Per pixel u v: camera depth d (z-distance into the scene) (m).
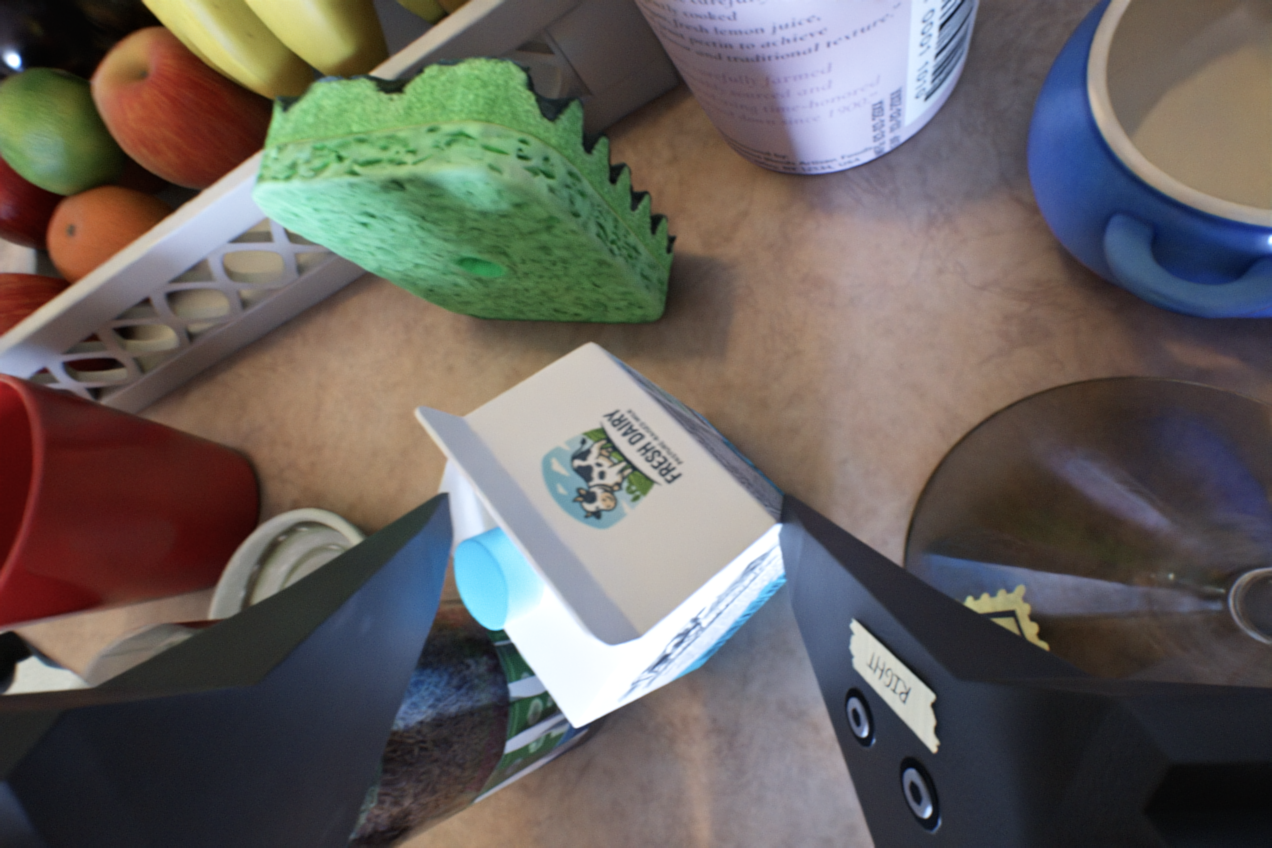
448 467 0.141
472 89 0.147
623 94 0.250
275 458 0.297
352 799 0.090
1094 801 0.054
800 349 0.213
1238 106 0.174
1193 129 0.177
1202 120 0.176
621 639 0.104
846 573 0.096
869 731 0.091
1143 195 0.141
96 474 0.226
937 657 0.075
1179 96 0.180
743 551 0.119
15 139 0.283
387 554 0.097
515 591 0.119
